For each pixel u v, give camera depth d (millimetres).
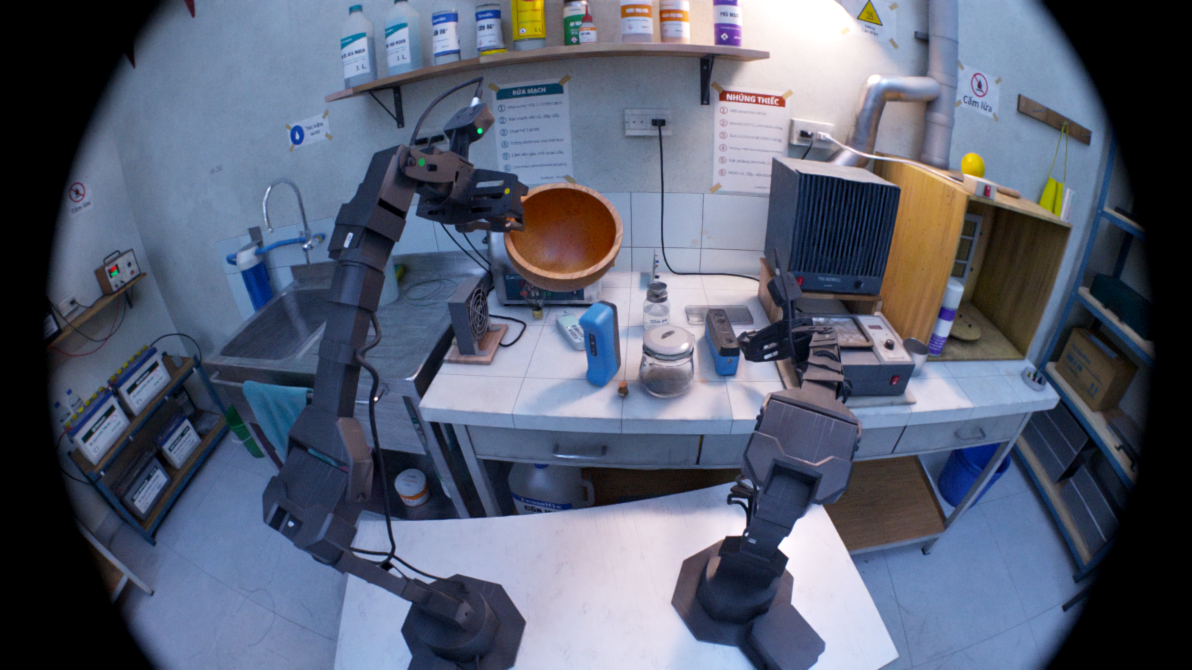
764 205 1133
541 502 1163
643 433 789
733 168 1087
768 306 1027
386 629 556
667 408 787
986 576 962
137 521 1057
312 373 882
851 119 905
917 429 793
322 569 1211
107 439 935
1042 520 1046
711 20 869
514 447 906
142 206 1236
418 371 877
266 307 1209
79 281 951
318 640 967
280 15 844
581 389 844
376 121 1074
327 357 324
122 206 1173
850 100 925
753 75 938
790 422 353
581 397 824
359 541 707
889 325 986
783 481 335
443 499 1314
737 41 780
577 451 893
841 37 829
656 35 910
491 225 485
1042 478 1129
